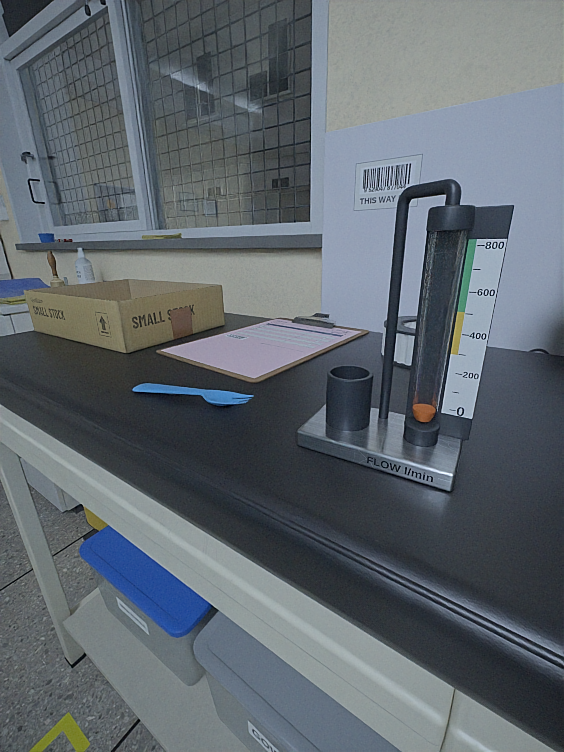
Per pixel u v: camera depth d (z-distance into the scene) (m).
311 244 0.826
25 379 0.471
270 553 0.239
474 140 0.545
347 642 0.218
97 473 0.384
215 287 0.709
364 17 0.658
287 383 0.438
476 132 0.541
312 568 0.219
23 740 0.782
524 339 0.585
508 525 0.216
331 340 0.608
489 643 0.165
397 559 0.196
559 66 0.534
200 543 0.292
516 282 0.568
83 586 1.133
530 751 0.170
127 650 0.796
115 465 0.345
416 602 0.183
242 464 0.280
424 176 0.598
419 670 0.203
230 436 0.321
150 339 0.600
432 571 0.188
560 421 0.335
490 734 0.176
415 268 0.650
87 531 1.350
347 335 0.638
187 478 0.280
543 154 0.505
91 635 0.828
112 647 0.802
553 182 0.508
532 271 0.552
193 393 0.388
